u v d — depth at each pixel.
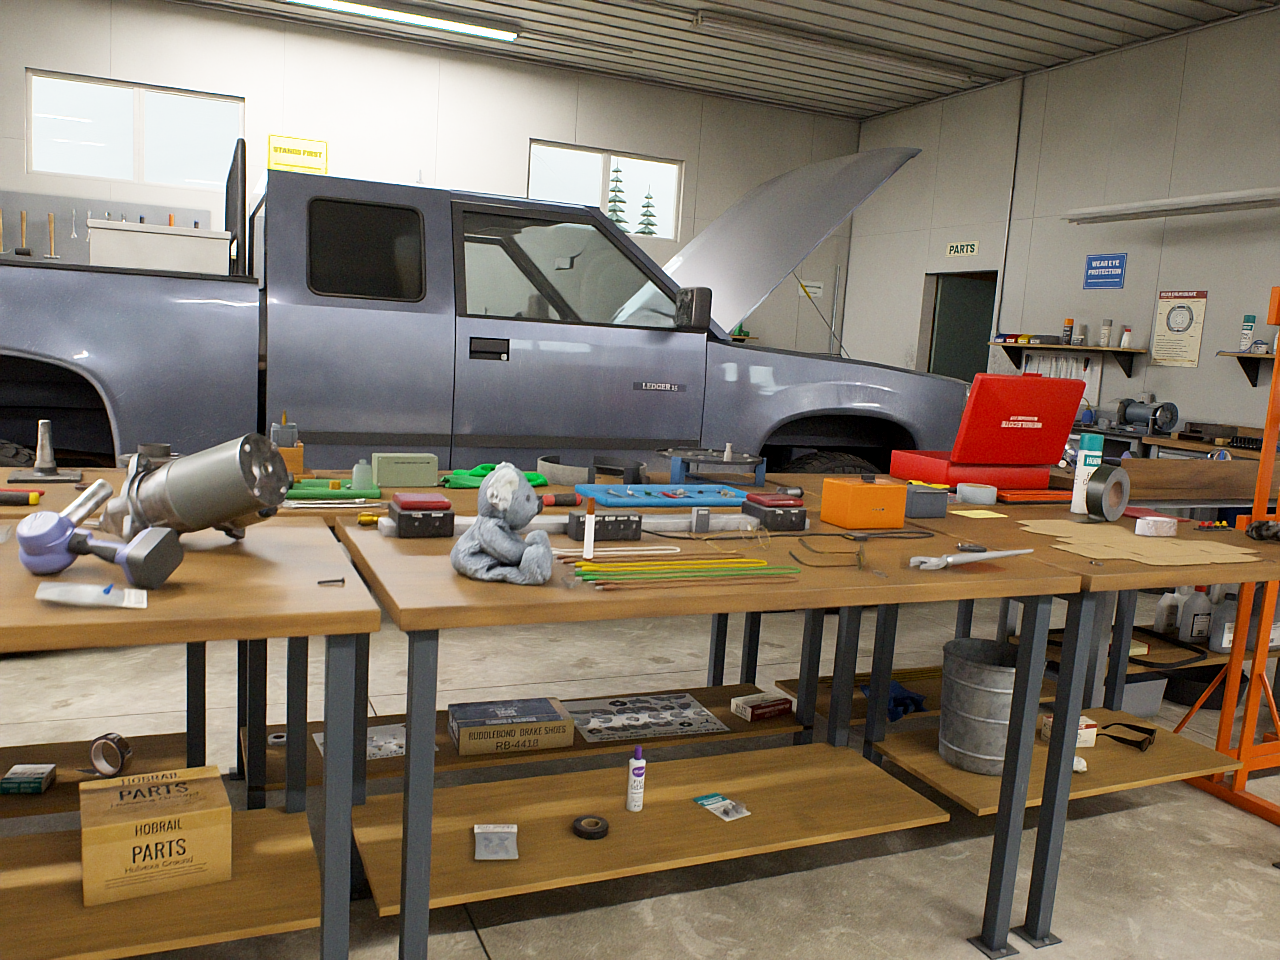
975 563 2.124
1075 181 7.515
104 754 2.392
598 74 8.800
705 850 2.134
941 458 3.645
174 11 7.451
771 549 2.132
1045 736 2.873
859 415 4.909
